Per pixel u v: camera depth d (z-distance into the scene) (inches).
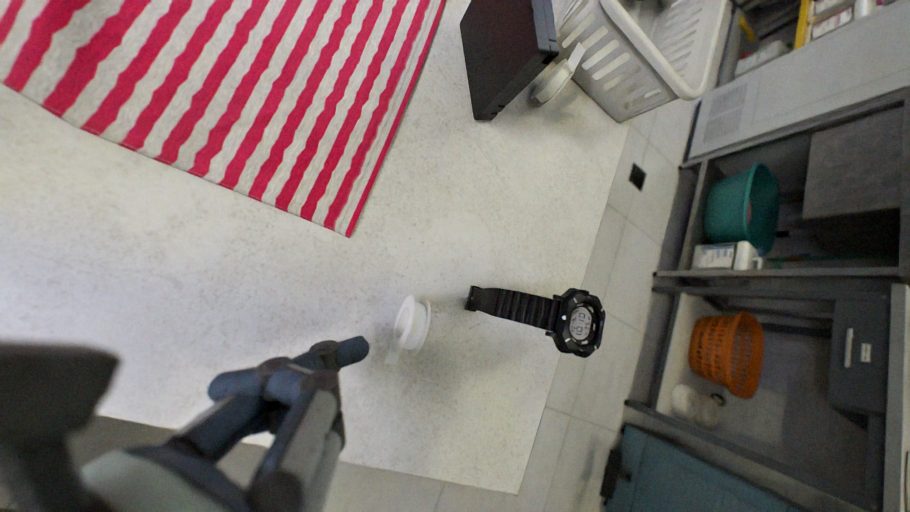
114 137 7.19
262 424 5.73
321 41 9.33
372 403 9.52
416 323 8.50
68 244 6.84
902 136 46.56
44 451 2.33
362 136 9.73
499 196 12.06
